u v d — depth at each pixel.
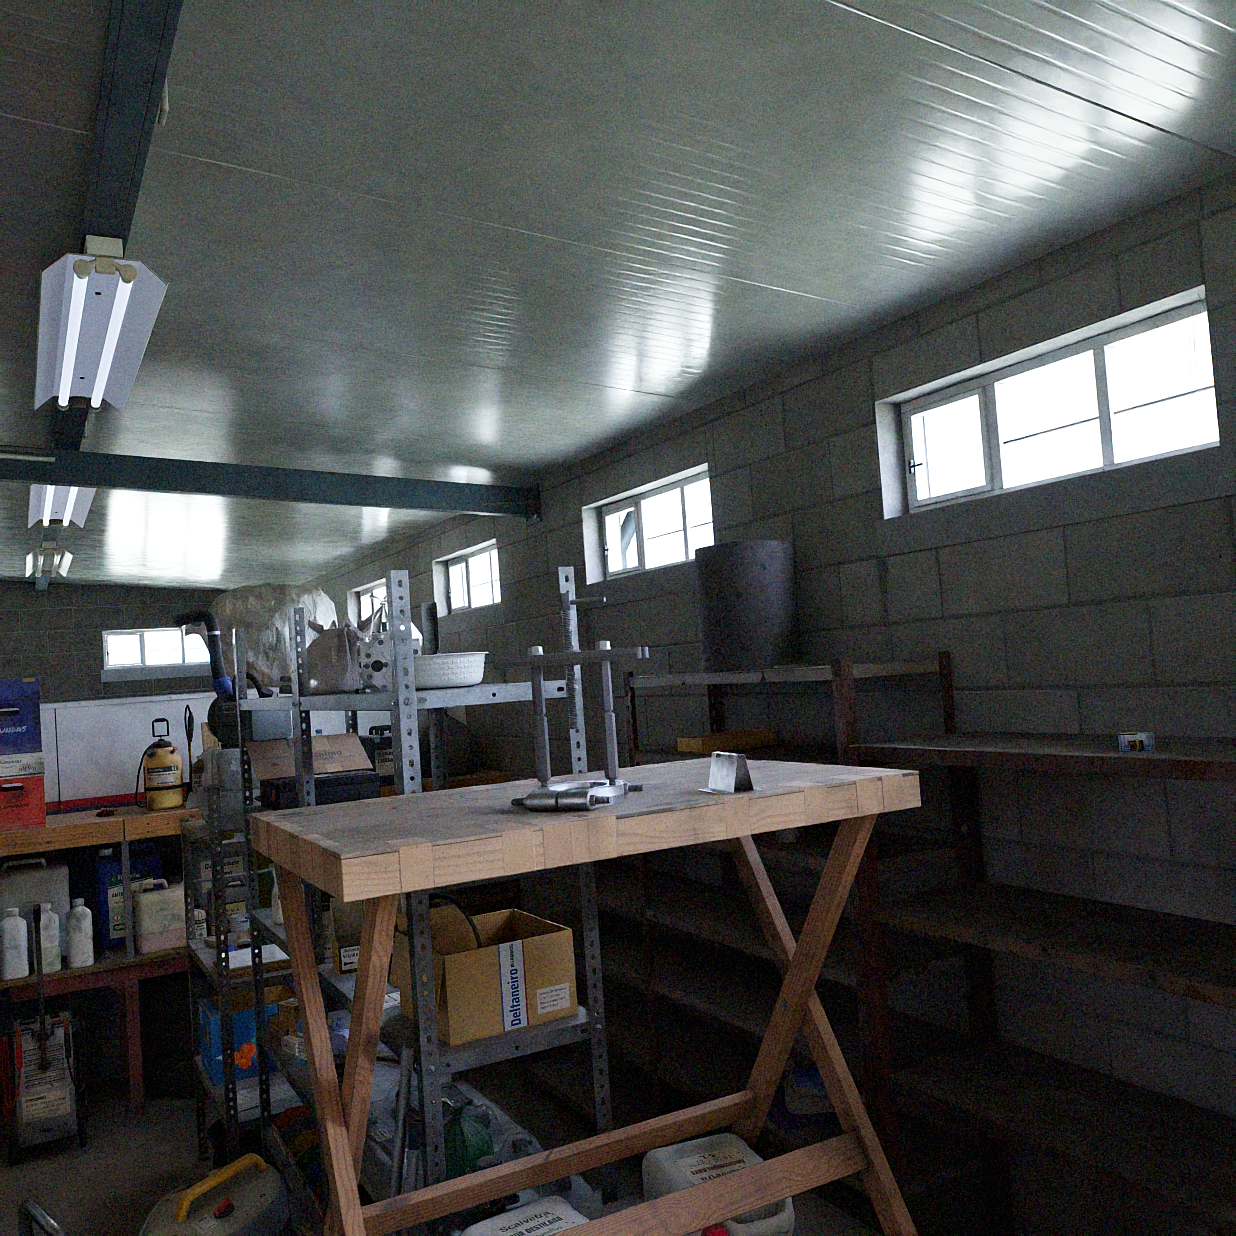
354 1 1.729
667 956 4.033
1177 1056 2.475
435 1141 2.098
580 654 1.724
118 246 2.411
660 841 1.626
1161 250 2.425
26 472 4.305
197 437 4.504
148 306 2.633
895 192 2.371
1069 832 2.705
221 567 8.644
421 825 1.631
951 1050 2.918
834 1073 2.025
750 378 3.706
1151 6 1.743
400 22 1.782
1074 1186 2.736
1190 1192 2.052
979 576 2.922
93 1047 5.293
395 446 4.662
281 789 3.399
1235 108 2.040
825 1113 3.268
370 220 2.504
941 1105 2.554
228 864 5.392
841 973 2.878
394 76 1.934
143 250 2.667
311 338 3.302
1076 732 2.674
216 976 3.780
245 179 2.311
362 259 2.721
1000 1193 2.883
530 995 2.266
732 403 3.879
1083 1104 2.466
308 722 2.923
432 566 6.730
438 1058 2.112
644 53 1.867
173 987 5.003
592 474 4.829
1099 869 2.634
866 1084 2.805
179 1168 4.260
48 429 4.373
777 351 3.426
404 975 2.336
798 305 3.035
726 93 1.989
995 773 2.902
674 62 1.893
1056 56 1.876
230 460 4.924
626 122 2.086
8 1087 4.466
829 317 3.129
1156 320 2.555
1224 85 1.965
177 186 2.341
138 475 4.500
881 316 3.121
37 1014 5.191
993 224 2.529
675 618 4.275
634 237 2.596
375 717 6.067
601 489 4.762
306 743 2.916
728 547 3.351
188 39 1.827
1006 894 2.748
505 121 2.083
